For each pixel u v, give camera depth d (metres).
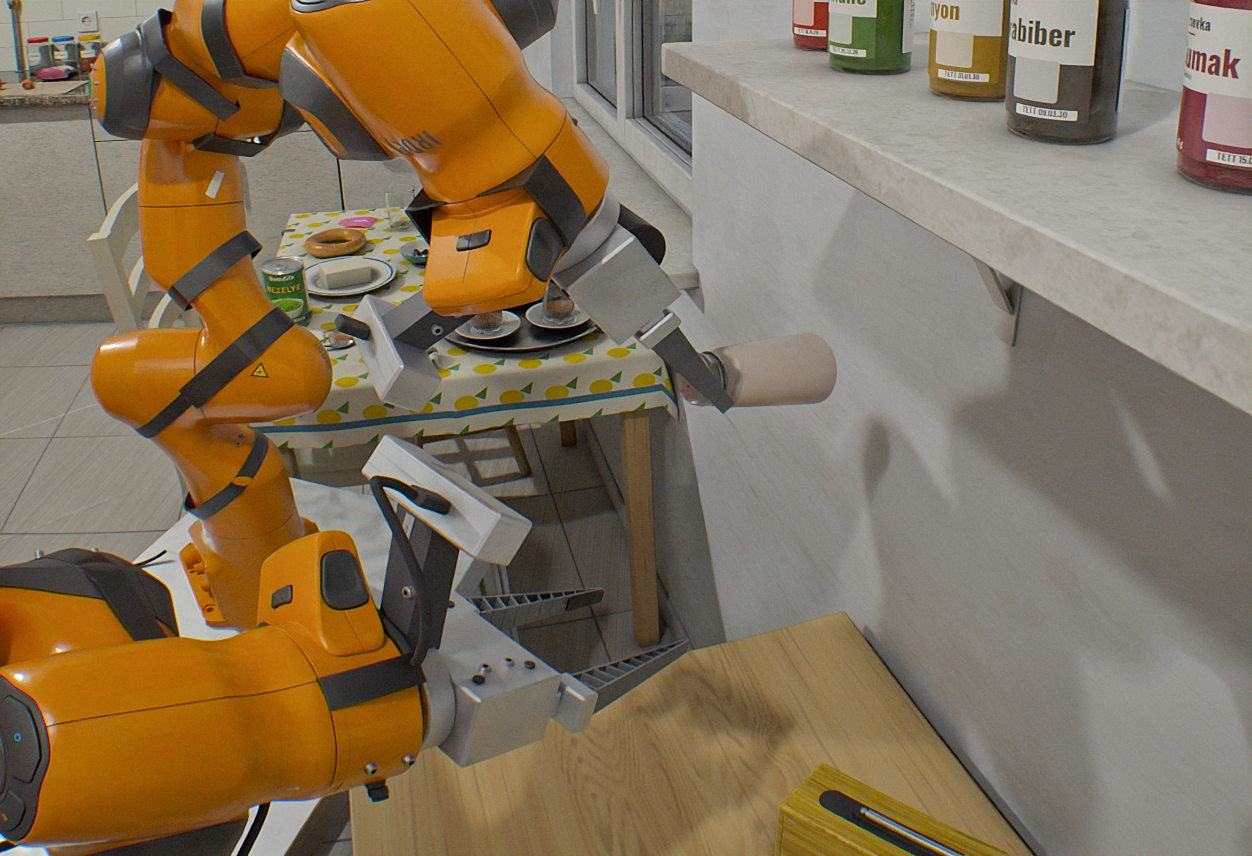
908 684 0.682
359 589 0.342
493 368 1.259
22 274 2.429
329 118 0.430
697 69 0.504
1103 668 0.452
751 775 0.563
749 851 0.487
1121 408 0.459
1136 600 0.434
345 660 0.304
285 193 2.725
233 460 0.778
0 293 2.406
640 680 0.417
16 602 0.282
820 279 0.837
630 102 1.705
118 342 0.746
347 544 0.357
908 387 0.686
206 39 0.603
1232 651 0.362
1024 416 0.544
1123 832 0.410
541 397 1.276
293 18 0.389
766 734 0.609
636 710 0.634
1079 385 0.494
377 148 0.441
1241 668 0.354
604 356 1.313
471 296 0.400
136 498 1.732
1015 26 0.328
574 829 0.502
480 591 1.017
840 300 0.798
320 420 1.158
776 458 0.966
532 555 1.725
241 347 0.757
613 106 2.023
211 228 0.773
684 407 1.318
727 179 1.070
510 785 0.540
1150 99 0.401
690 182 1.325
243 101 0.744
